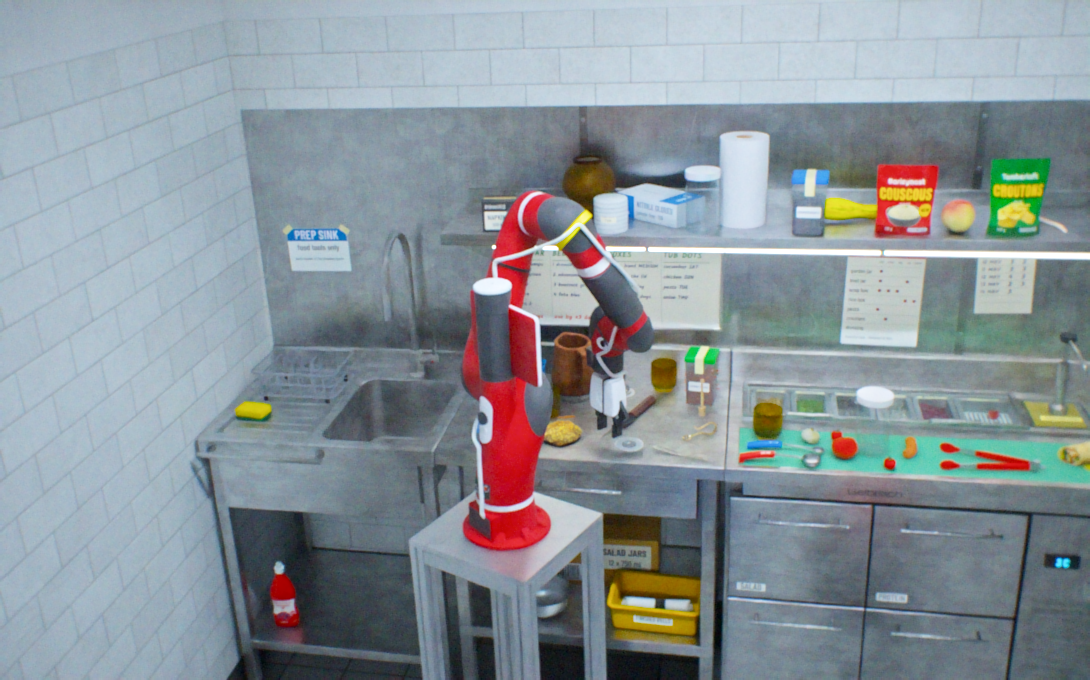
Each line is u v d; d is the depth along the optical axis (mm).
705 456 2830
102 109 2622
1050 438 2848
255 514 3516
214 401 3221
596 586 2646
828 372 3202
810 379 3222
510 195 2951
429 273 3366
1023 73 2817
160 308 2908
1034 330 3052
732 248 2796
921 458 2784
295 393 3365
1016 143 2879
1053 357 3069
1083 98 2810
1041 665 2860
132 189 2759
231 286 3305
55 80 2442
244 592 3311
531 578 2380
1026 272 2995
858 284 3103
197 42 3059
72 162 2512
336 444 3014
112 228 2678
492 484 2463
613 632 3123
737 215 2842
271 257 3458
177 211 2980
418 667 3512
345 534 3811
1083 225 2732
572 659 3512
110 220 2669
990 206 2678
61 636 2526
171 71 2927
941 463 2714
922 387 3161
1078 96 2811
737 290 3185
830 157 2990
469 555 2466
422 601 2599
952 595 2824
